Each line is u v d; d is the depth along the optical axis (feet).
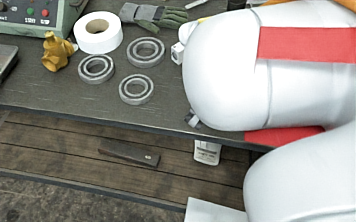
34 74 3.219
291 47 0.473
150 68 3.121
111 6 3.870
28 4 3.445
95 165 4.859
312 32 0.486
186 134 2.695
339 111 0.516
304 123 0.556
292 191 0.366
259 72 0.498
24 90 3.087
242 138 2.518
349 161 0.356
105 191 4.601
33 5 3.432
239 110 0.524
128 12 3.642
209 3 3.712
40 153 5.100
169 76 3.025
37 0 3.421
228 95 0.512
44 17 3.403
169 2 3.808
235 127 0.565
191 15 3.603
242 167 4.619
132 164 4.806
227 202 4.323
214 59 0.512
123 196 4.573
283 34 0.494
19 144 5.254
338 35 0.474
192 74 0.548
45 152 5.102
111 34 3.248
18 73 3.250
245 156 4.725
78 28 3.359
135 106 2.827
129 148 4.840
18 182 5.579
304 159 0.377
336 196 0.339
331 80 0.492
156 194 4.475
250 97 0.510
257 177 0.416
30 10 3.410
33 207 5.266
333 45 0.463
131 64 3.183
